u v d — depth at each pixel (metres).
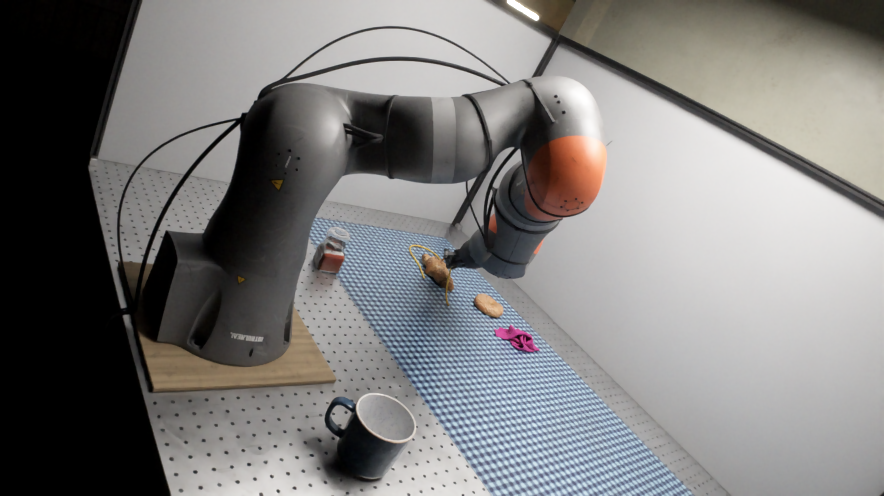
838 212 1.210
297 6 1.340
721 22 1.606
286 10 1.331
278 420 0.879
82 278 1.373
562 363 1.513
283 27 1.351
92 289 2.118
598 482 1.117
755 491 1.270
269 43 1.356
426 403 1.086
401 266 1.568
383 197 1.838
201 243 0.894
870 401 1.124
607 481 1.134
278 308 0.937
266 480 0.764
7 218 2.214
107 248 1.029
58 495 1.346
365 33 1.476
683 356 1.437
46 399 1.508
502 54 1.760
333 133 0.806
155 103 1.290
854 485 1.124
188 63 1.280
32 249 2.136
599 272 1.644
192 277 0.861
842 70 1.357
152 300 0.906
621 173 1.625
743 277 1.350
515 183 1.007
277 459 0.805
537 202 0.906
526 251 1.149
